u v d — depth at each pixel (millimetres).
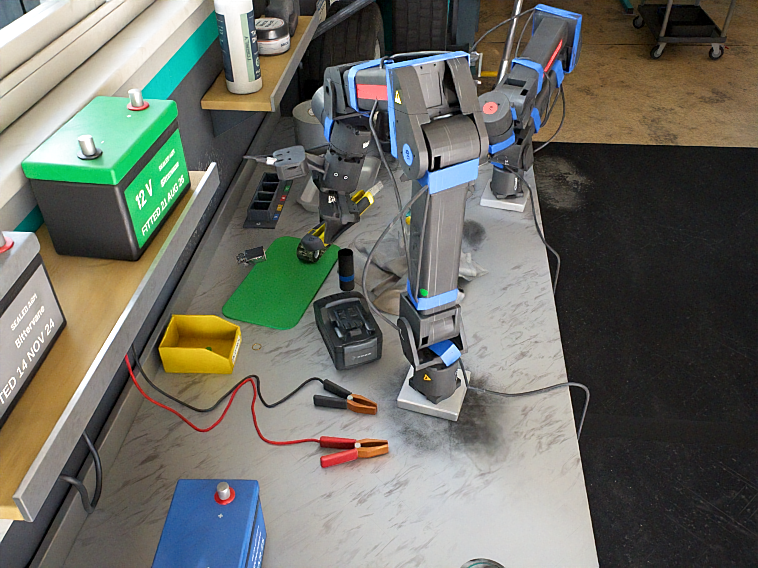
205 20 1208
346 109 920
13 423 524
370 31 1835
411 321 906
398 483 873
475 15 4473
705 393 2160
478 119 747
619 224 2909
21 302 535
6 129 724
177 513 724
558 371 1024
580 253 2749
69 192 640
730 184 3153
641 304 2499
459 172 752
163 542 698
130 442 930
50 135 713
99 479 783
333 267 1232
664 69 4244
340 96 924
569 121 3698
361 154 1007
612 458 1970
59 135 668
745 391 2166
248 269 1230
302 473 887
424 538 813
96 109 714
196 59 1173
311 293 1167
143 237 685
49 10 819
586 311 2472
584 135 3567
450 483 872
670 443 2010
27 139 704
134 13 1002
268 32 1329
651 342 2343
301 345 1074
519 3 2433
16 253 529
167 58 1051
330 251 1263
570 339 2358
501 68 2582
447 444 920
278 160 1010
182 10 1045
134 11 1002
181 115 1117
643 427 2056
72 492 817
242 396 992
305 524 830
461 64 743
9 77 726
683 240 2811
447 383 941
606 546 1758
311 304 1152
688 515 1826
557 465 893
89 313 623
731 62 4313
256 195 1377
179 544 696
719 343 2336
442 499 854
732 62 4313
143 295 632
